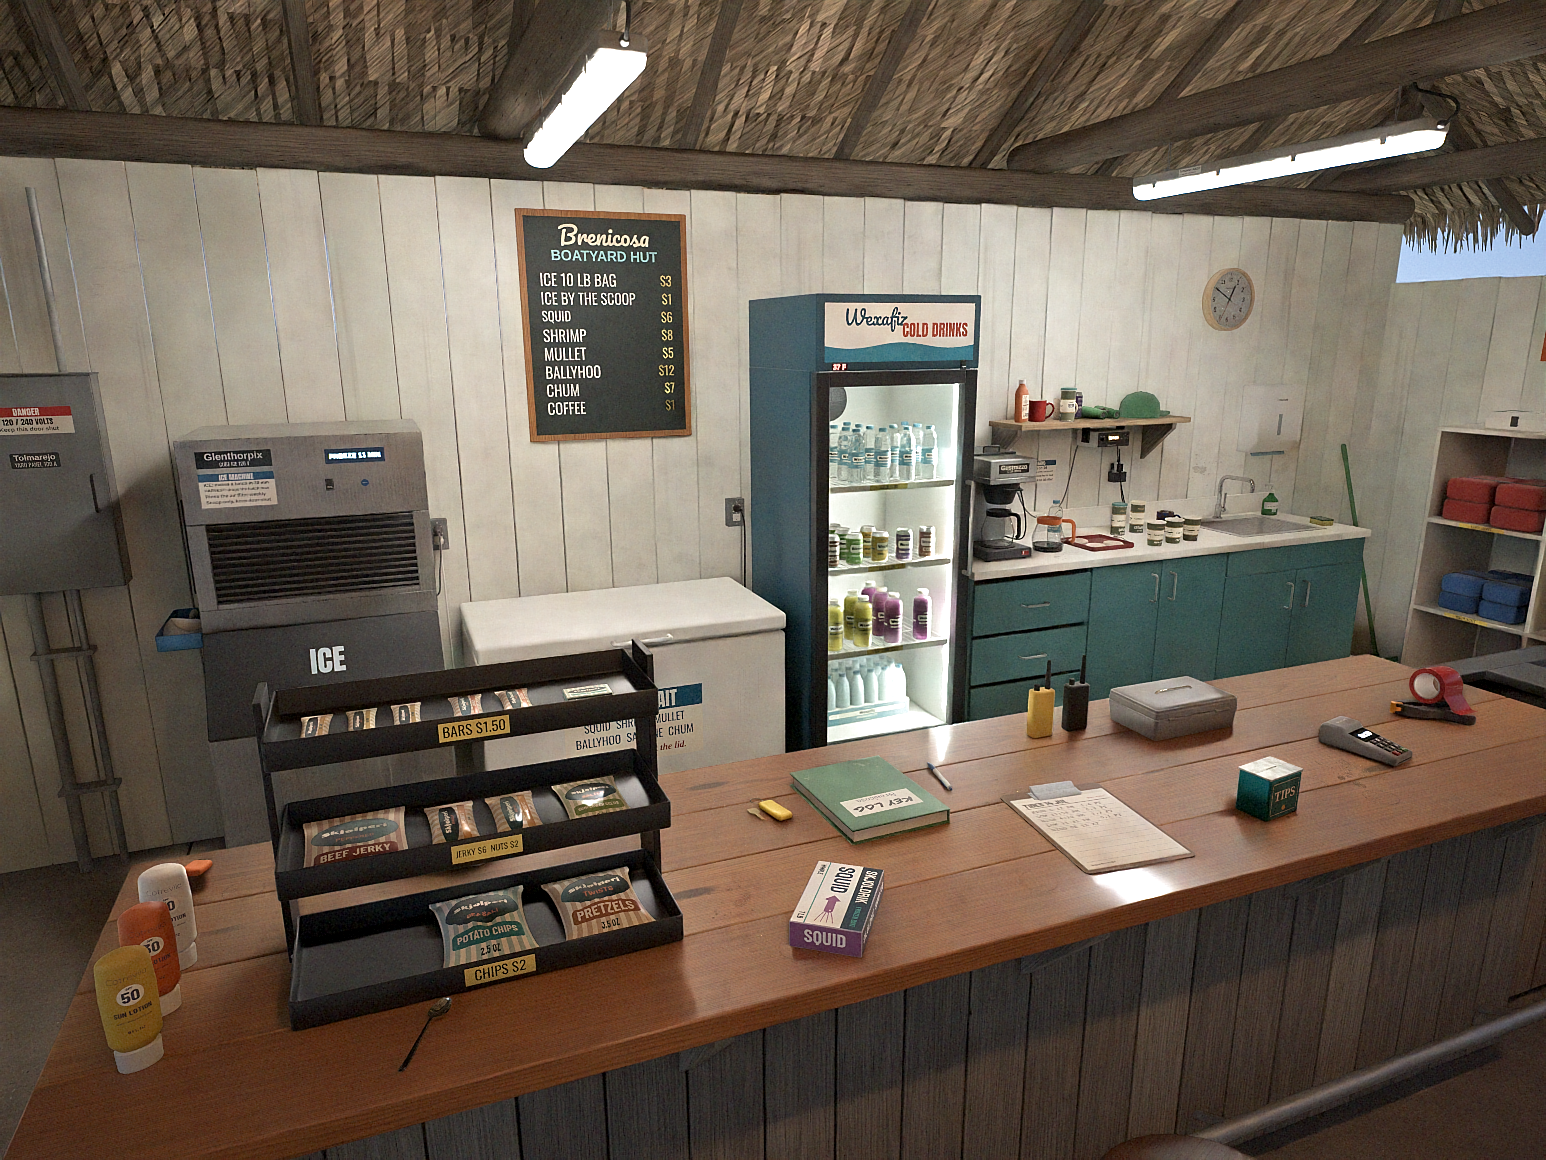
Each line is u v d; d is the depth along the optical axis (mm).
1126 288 4714
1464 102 4879
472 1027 1367
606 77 2073
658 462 4056
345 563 3130
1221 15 4201
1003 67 4209
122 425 3335
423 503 3151
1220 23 4172
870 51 3971
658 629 3461
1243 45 4394
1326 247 5116
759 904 1659
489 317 3687
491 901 1578
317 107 3567
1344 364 5351
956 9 3887
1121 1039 2079
